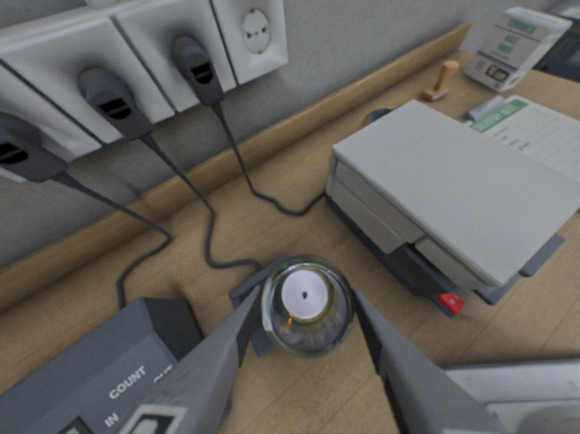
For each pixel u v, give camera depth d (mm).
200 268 289
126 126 176
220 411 69
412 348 76
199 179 326
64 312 275
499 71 419
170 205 328
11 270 250
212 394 63
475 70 459
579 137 341
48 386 162
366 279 260
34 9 153
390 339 81
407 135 213
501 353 210
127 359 169
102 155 246
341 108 420
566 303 227
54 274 290
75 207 270
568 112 382
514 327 221
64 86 159
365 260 273
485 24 601
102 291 285
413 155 198
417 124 221
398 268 238
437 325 228
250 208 336
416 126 219
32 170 160
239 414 205
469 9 497
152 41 171
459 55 527
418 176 184
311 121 391
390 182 184
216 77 192
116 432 51
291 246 294
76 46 149
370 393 204
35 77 147
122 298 273
